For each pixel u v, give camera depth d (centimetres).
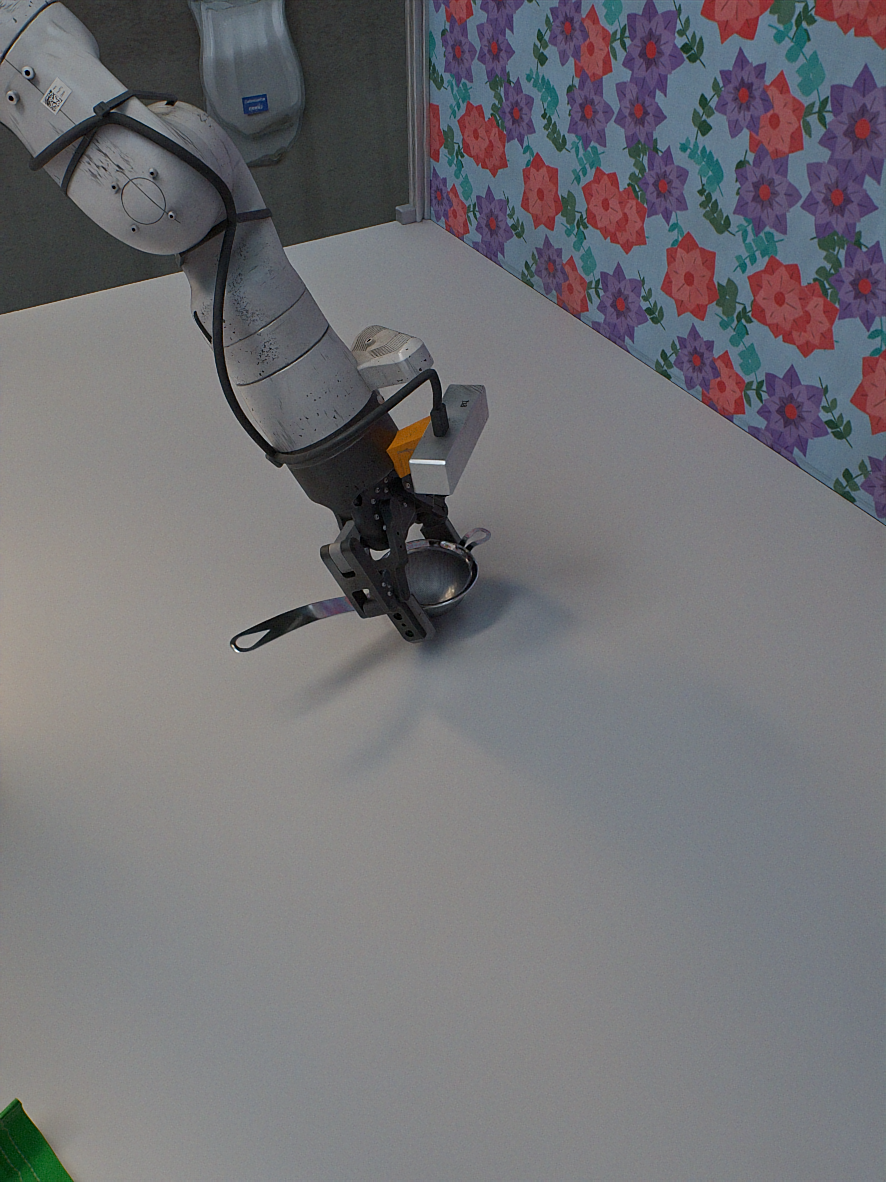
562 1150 49.4
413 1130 50.0
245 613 77.0
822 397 85.9
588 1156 49.2
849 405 83.7
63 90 54.5
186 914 58.6
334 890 59.7
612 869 60.8
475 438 67.6
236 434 94.6
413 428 67.7
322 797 64.6
